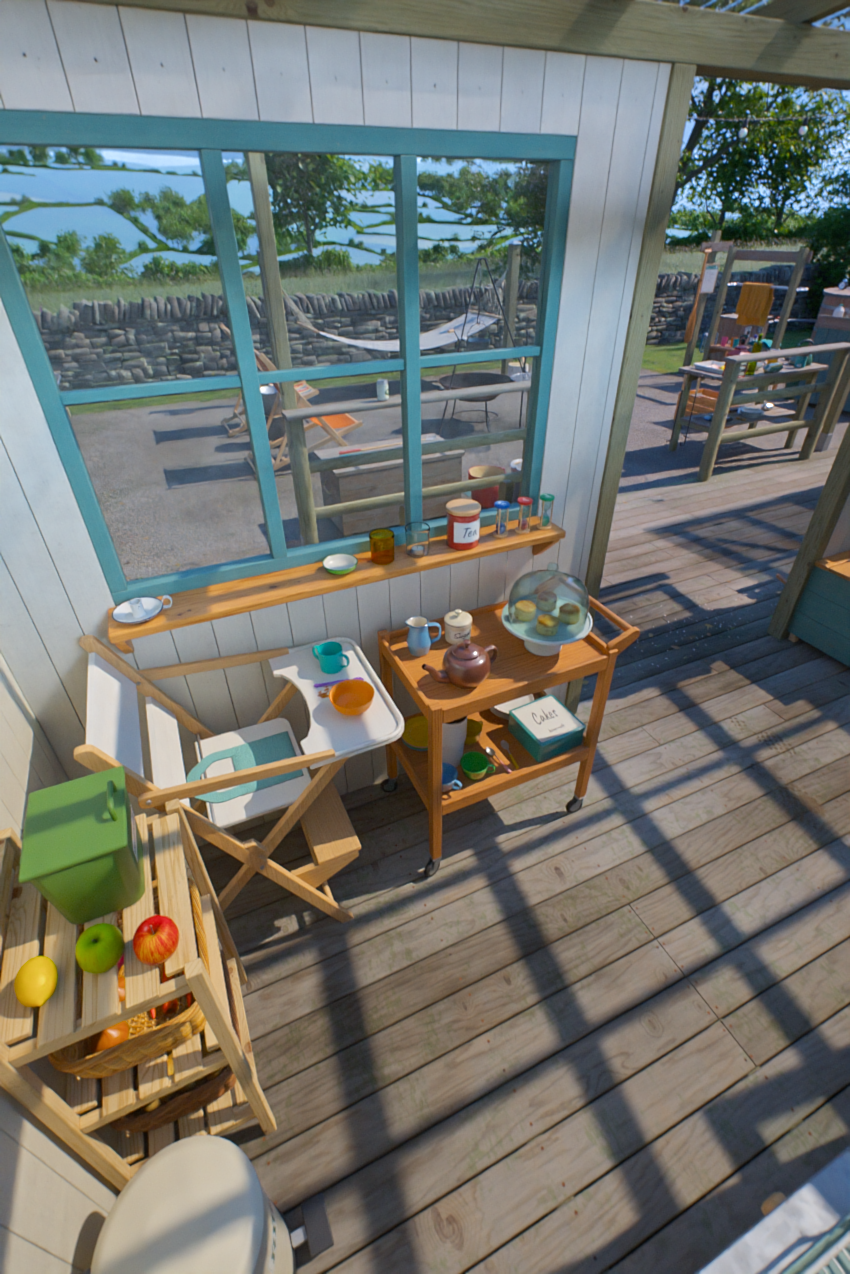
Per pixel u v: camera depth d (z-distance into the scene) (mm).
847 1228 703
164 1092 1121
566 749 1977
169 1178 1025
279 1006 1646
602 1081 1492
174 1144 1079
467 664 1597
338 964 1738
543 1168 1356
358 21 1112
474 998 1656
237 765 1632
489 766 1861
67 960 998
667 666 2888
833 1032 1575
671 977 1695
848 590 2698
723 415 4636
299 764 1375
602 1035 1577
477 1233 1270
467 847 2060
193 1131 1294
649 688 2752
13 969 987
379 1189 1330
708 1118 1427
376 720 1522
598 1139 1397
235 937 1809
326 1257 1243
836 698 2680
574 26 1263
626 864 1997
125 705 1444
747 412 5356
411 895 1914
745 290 7450
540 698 2080
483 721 2111
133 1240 960
